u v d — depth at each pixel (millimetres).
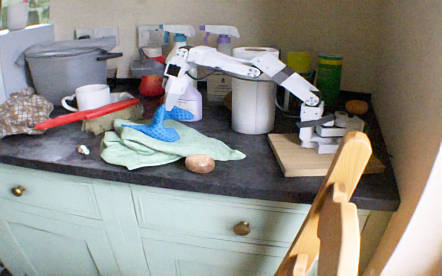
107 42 1052
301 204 639
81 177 731
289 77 645
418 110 543
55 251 942
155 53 1055
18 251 1003
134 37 1180
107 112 852
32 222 877
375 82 1037
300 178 646
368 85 1088
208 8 1071
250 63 699
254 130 828
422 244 508
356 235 336
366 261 682
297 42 1070
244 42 1109
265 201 653
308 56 861
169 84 721
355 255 310
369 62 1047
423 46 509
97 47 1003
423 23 491
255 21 1063
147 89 1106
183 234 753
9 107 880
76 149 764
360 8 958
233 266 774
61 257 952
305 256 577
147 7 1110
